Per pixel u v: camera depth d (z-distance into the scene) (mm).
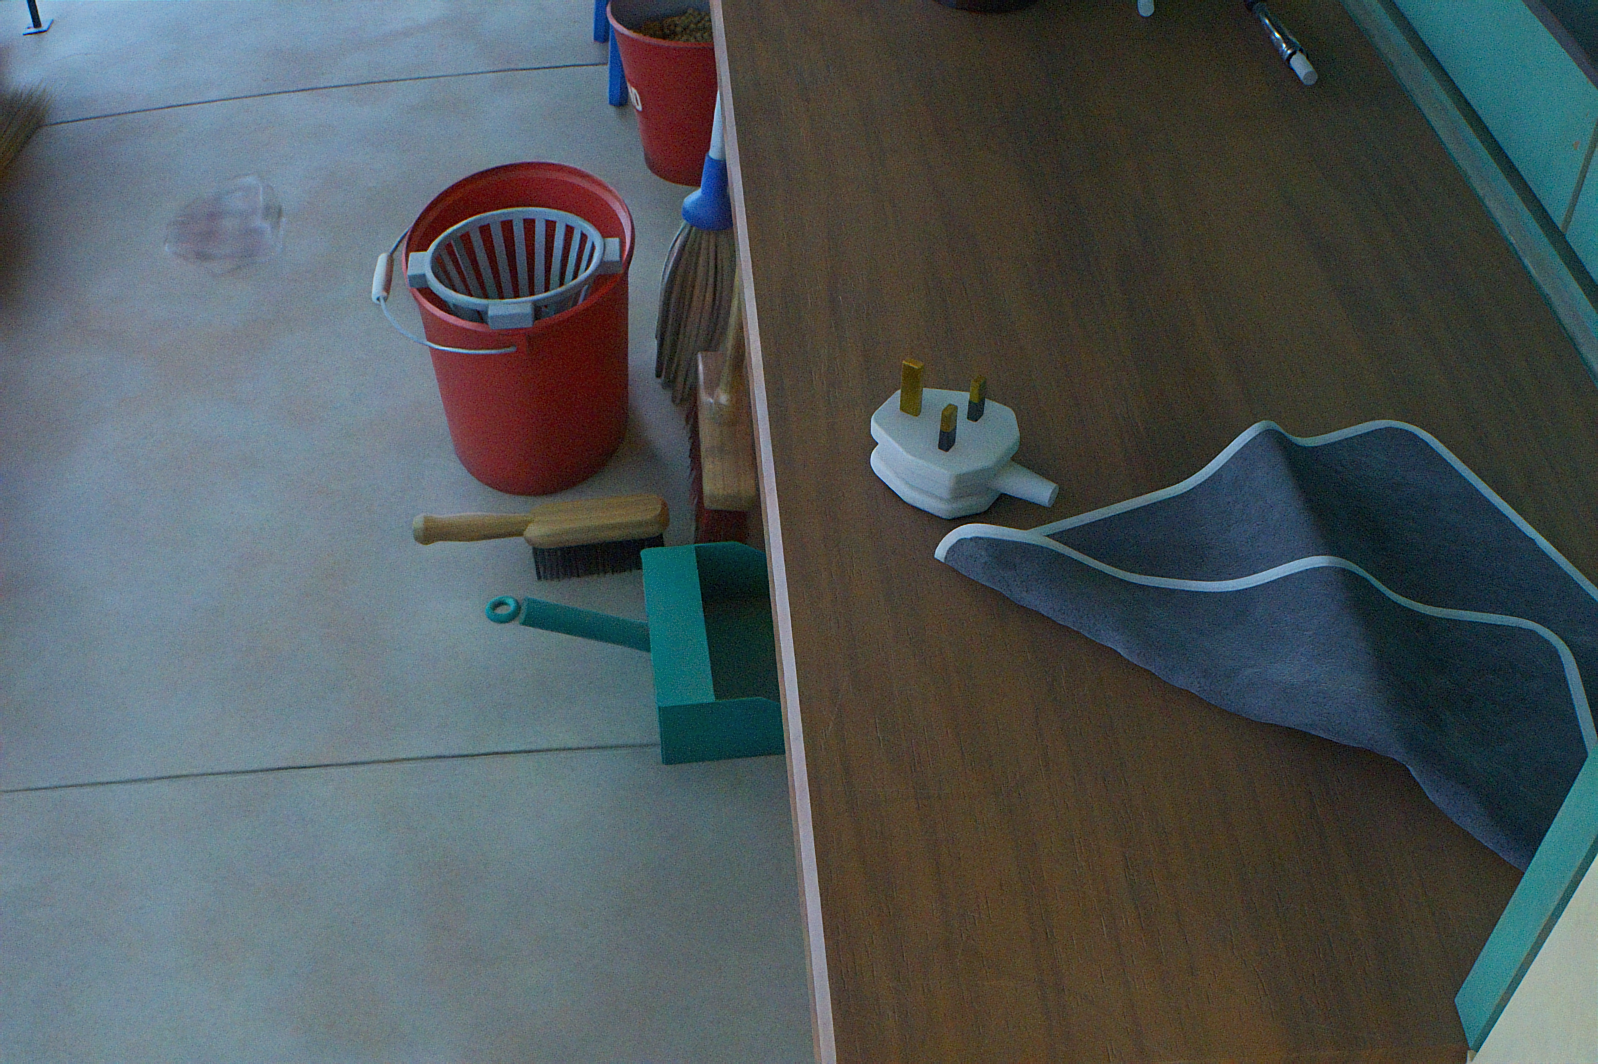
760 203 763
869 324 707
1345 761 569
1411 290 726
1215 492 635
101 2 2881
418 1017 1604
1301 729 563
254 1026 1601
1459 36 806
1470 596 610
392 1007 1610
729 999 1608
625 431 2063
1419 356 698
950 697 586
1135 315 711
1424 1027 511
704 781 1753
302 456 2060
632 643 1755
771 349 697
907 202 762
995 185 771
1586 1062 432
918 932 533
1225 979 521
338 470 2042
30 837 1735
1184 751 572
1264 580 600
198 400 2135
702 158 2341
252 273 2298
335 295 2256
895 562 624
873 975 524
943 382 684
